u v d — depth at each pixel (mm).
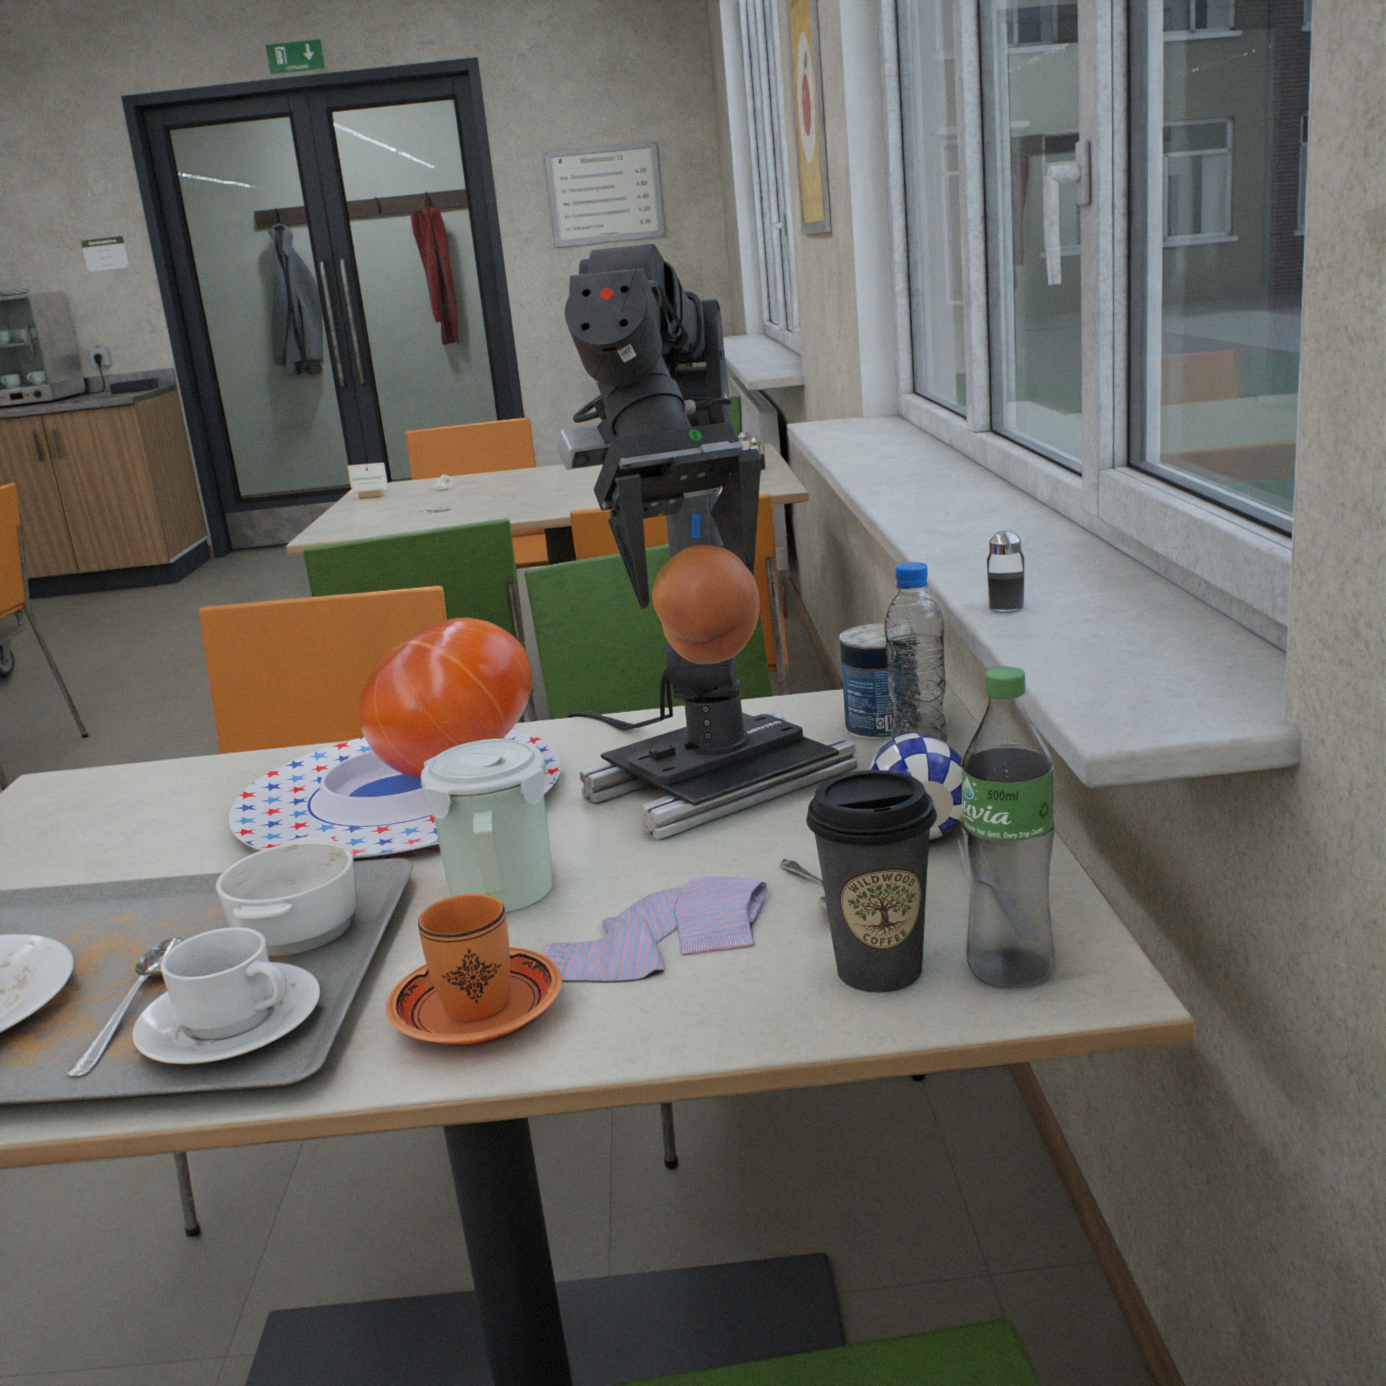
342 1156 2066
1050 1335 1602
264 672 2100
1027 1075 2001
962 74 2078
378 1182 1998
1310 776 1009
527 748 1221
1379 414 858
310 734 2114
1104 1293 1657
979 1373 1004
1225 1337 1298
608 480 999
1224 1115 1249
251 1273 1832
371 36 6127
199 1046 1010
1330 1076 1023
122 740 4140
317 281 6557
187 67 6126
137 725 4272
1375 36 809
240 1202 1980
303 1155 2076
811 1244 1791
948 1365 1014
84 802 1568
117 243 6353
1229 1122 1238
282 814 1446
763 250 5714
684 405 1034
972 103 2091
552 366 6651
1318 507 953
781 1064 945
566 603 2151
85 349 6506
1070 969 1024
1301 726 1015
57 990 1090
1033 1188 1853
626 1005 1035
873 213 2800
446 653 1378
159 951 1163
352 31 6116
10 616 6010
